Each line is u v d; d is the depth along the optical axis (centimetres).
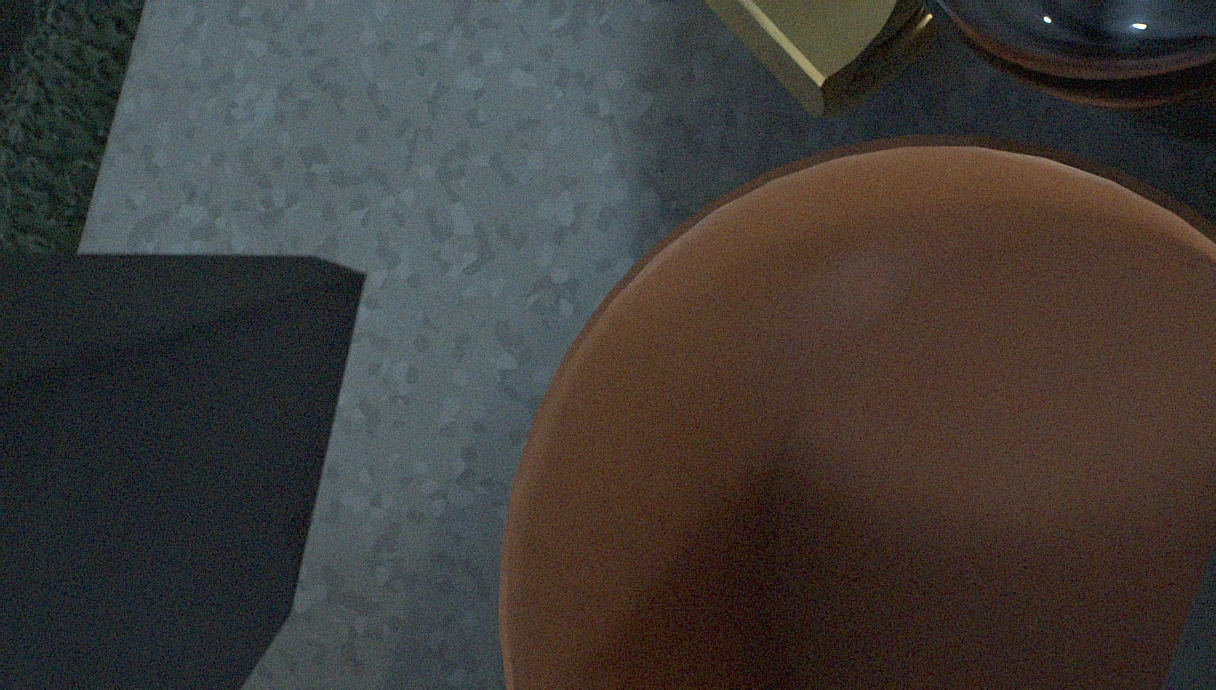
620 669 26.9
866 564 29.0
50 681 6.7
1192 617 7.8
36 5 43.7
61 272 7.0
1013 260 28.5
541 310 30.9
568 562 26.2
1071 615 28.2
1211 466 27.7
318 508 31.8
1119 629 28.0
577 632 26.3
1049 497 28.3
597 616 26.7
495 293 31.1
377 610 31.5
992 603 28.5
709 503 28.3
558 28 30.9
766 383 28.3
